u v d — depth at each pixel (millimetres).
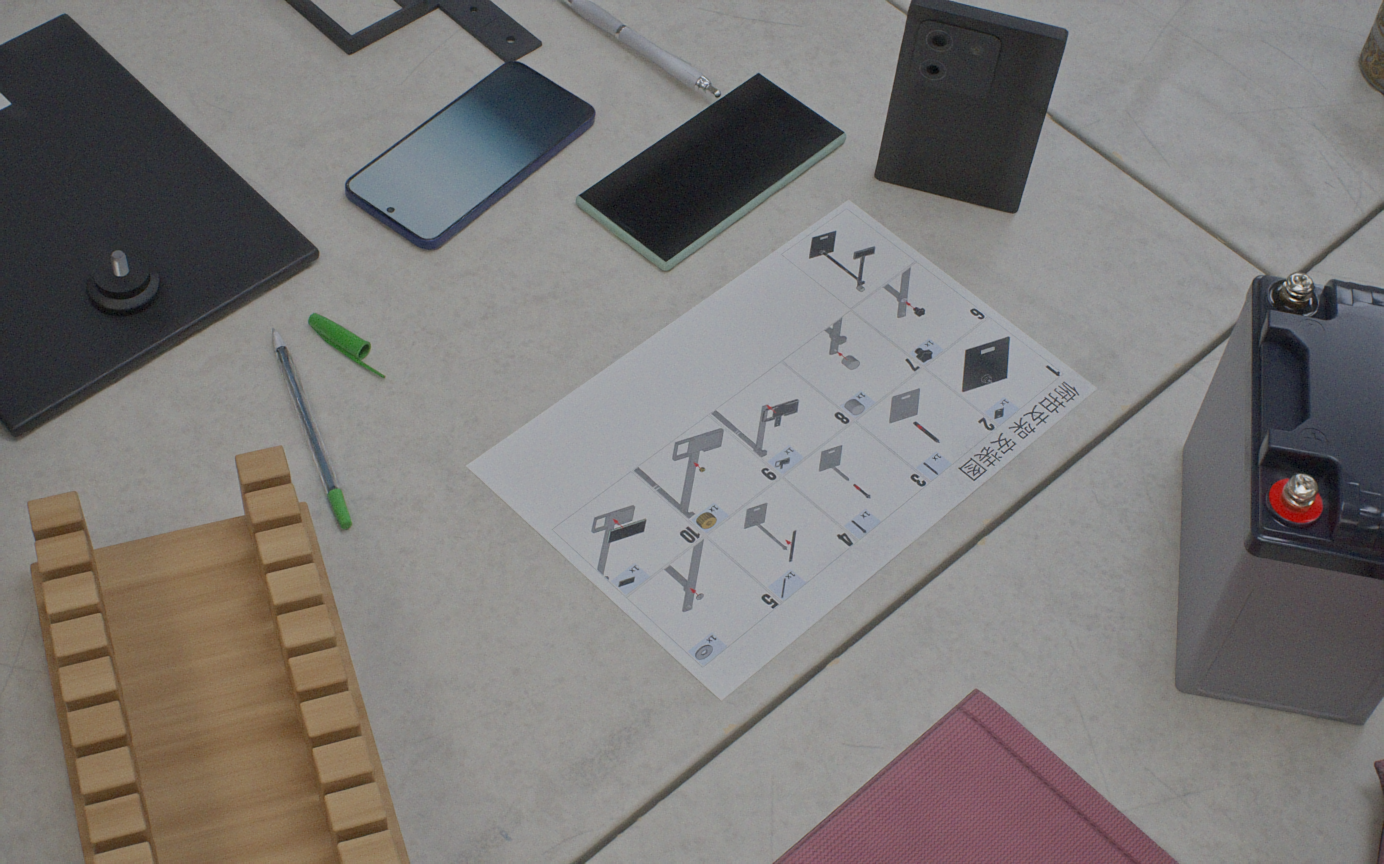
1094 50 1305
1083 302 1171
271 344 1107
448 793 952
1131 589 1052
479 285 1144
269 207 1154
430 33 1268
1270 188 1241
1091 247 1198
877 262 1177
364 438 1073
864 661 1013
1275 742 1002
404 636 1002
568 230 1175
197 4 1269
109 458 1053
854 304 1156
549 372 1110
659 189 1189
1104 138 1256
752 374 1119
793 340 1136
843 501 1071
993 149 1174
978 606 1038
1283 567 918
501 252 1161
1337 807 982
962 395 1121
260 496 973
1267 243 1212
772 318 1145
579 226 1177
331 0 1280
